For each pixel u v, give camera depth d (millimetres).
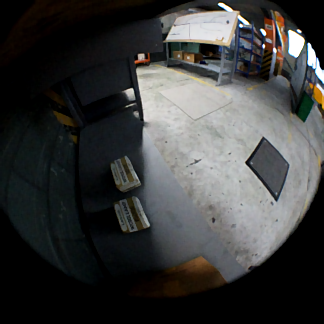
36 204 134
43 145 328
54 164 366
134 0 141
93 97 923
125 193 449
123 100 1132
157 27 292
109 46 276
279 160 511
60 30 151
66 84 683
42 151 307
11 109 138
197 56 2037
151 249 238
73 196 389
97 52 270
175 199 412
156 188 462
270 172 482
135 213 311
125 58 843
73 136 716
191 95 1448
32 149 241
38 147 286
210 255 164
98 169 553
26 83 169
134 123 828
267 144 681
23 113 217
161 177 503
